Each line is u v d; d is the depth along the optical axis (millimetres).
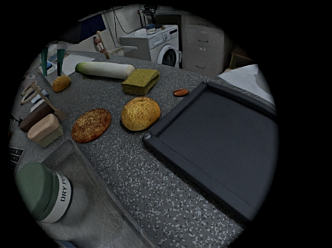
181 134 188
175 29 1218
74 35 222
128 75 301
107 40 1306
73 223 147
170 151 163
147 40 1095
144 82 253
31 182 131
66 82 389
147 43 1124
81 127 243
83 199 164
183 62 1617
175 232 125
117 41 1391
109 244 127
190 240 117
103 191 164
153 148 175
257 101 178
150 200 150
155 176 166
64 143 208
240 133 167
